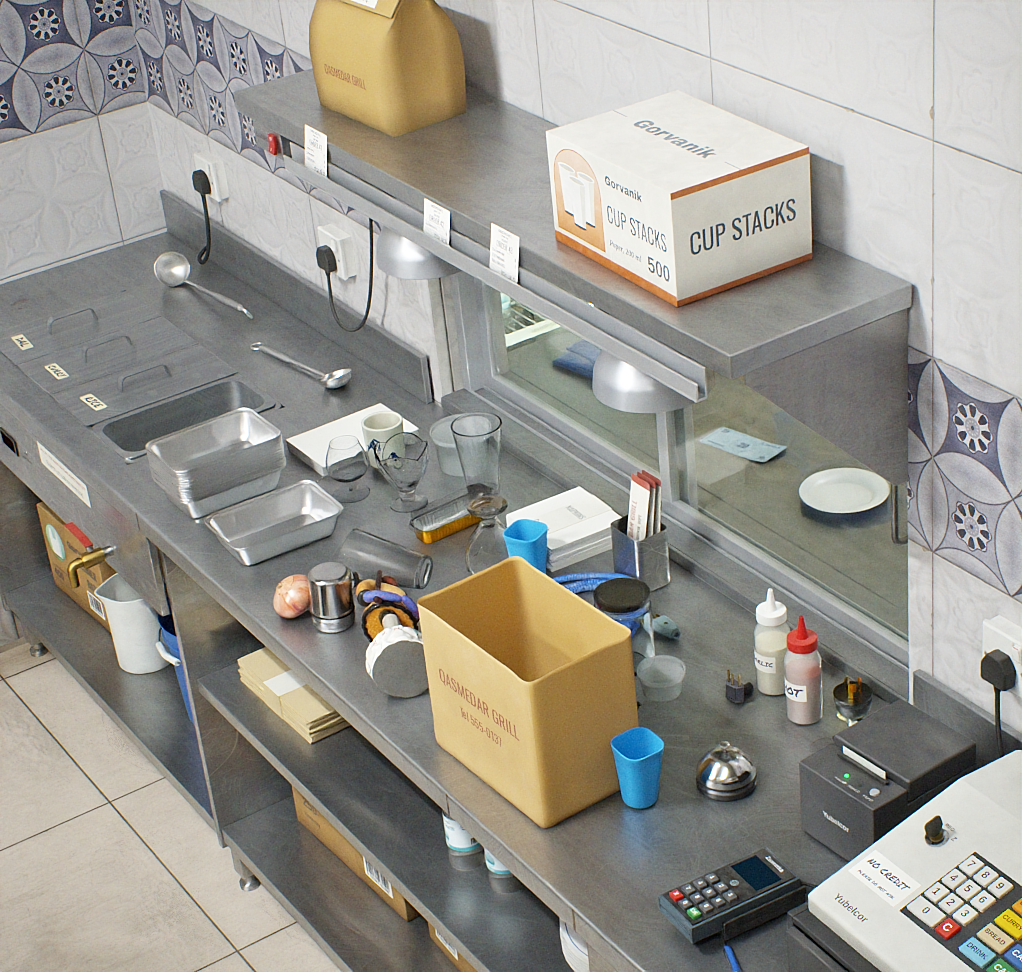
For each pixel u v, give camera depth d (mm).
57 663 5223
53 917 4431
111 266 4941
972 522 2958
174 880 4493
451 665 3145
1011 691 2967
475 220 3190
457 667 3130
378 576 3587
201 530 3896
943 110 2720
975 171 2710
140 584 4151
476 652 3061
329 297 4373
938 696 3130
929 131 2756
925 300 2878
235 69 4489
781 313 2834
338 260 4315
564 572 3665
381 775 3865
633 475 3550
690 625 3495
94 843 4622
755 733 3237
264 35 4314
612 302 2941
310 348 4488
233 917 4377
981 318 2796
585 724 3058
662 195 2815
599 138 2981
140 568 4114
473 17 3607
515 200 3239
